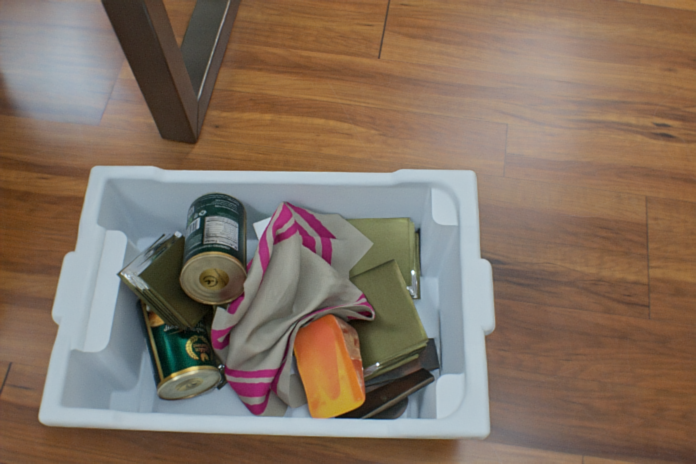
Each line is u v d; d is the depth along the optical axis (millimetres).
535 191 1049
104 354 833
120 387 917
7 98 1152
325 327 884
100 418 769
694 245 1003
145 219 989
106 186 914
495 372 929
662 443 882
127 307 889
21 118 1133
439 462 880
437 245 922
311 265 913
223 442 898
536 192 1048
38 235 1037
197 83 1091
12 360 952
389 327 914
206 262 844
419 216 961
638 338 944
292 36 1193
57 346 809
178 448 896
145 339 882
